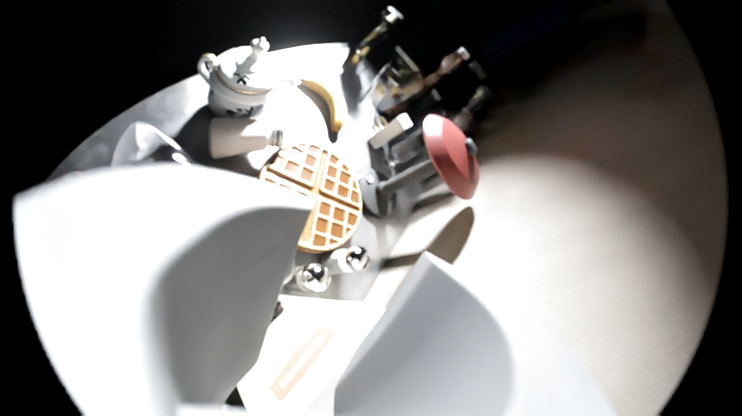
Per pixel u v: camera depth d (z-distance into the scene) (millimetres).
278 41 1599
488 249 266
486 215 325
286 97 385
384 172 504
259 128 263
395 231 467
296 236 50
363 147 484
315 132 408
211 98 234
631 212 118
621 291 89
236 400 162
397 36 3491
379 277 395
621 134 178
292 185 306
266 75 245
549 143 328
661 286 52
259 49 208
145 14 605
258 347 59
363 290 368
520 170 343
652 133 117
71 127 327
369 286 379
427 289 52
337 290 336
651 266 71
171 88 229
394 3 2886
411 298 57
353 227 350
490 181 392
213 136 226
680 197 57
